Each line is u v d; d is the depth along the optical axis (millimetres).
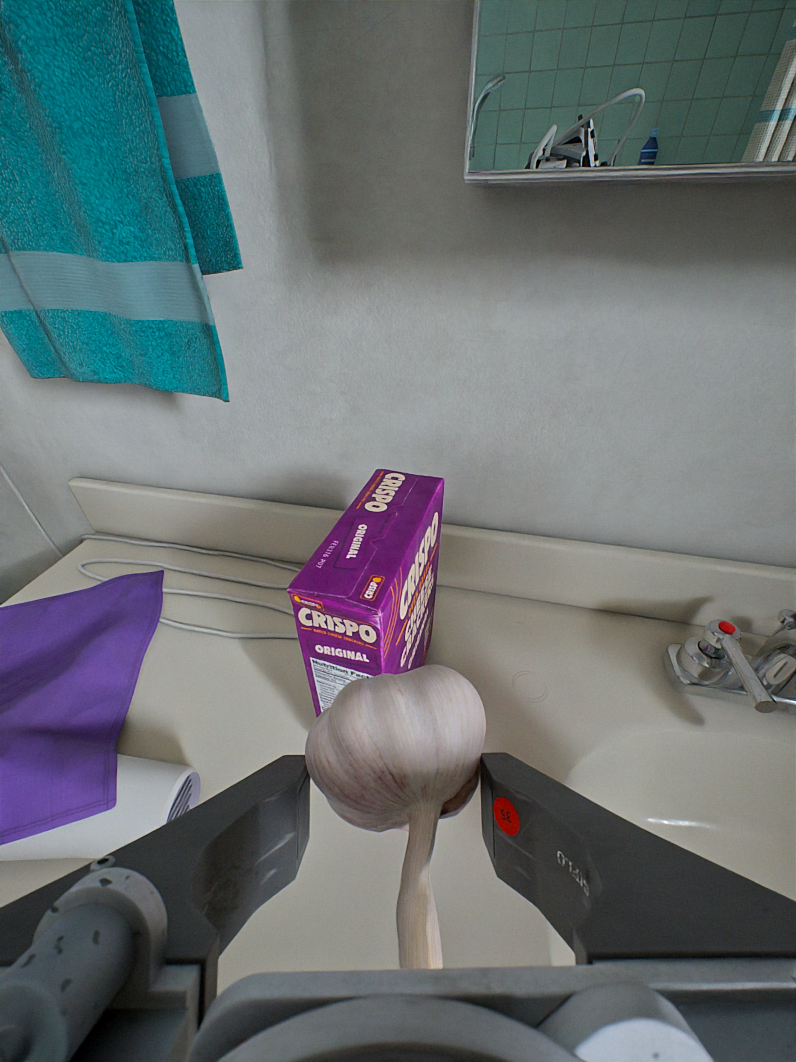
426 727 113
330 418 472
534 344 381
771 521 427
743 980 58
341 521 310
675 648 454
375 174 334
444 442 458
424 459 476
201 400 497
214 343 342
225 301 421
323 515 535
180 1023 55
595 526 477
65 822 291
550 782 116
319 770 119
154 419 530
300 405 471
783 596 451
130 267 333
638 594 493
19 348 402
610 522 470
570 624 507
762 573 442
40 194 313
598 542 489
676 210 307
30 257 339
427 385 425
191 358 371
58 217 321
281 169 346
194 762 387
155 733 408
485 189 325
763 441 385
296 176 347
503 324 377
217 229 328
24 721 350
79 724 373
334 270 382
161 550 627
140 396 514
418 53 290
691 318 343
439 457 470
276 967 282
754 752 409
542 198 320
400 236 355
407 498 333
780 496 411
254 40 305
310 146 333
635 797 458
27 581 845
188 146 298
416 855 109
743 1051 51
